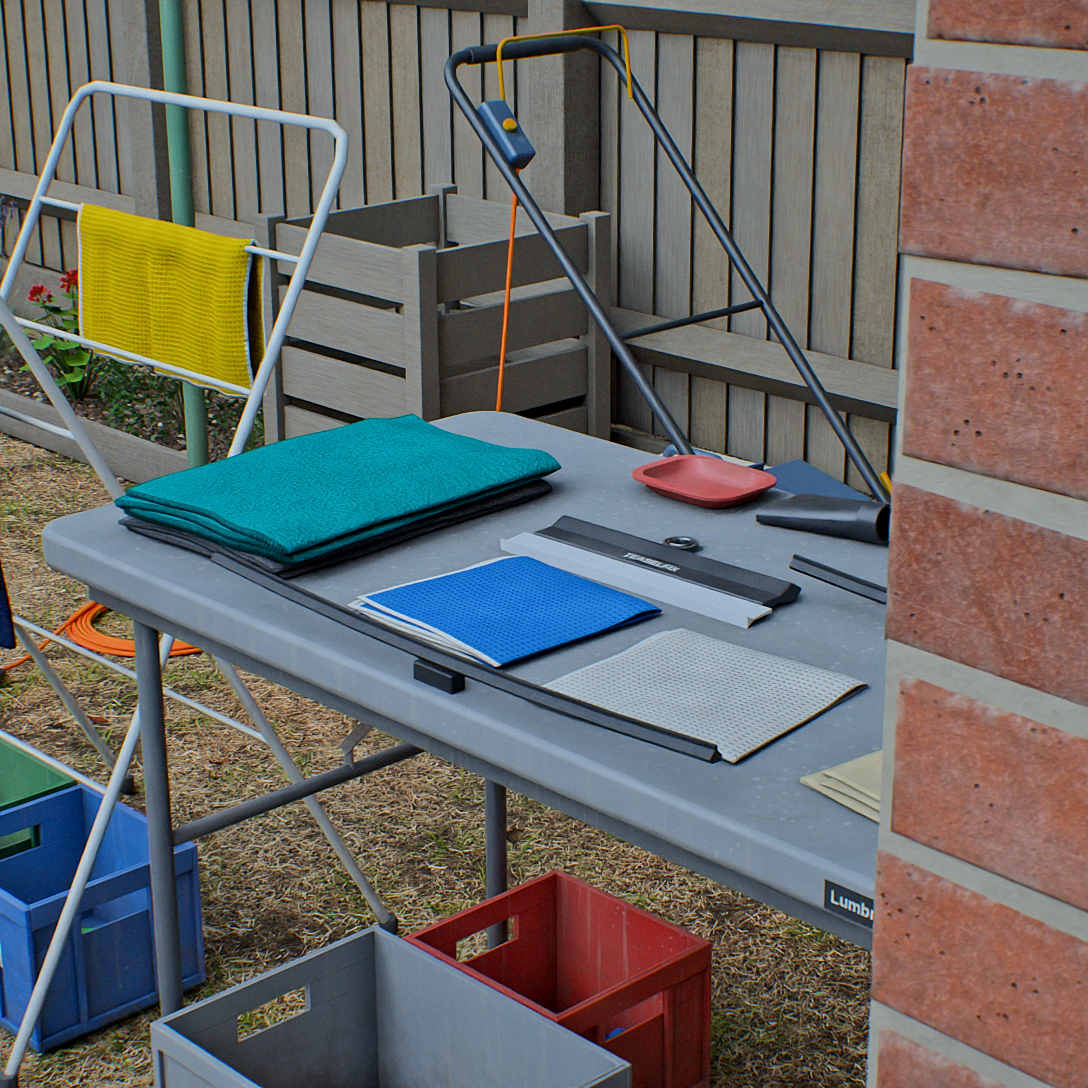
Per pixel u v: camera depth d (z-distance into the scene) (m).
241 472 2.233
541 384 4.347
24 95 6.013
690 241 4.380
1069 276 0.751
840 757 1.694
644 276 4.495
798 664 1.847
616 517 2.231
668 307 4.472
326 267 4.262
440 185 4.639
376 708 1.868
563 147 4.430
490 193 4.777
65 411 2.428
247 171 5.375
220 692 3.747
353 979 2.517
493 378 4.256
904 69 3.917
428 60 4.820
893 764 0.860
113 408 5.009
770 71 4.136
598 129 4.483
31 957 2.633
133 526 2.185
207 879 3.115
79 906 2.664
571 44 4.041
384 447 2.318
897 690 0.848
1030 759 0.807
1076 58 0.731
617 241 4.527
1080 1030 0.820
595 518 2.229
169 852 2.323
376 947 2.526
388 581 2.063
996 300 0.774
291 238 4.320
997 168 0.758
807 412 4.277
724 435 4.434
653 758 1.695
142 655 2.247
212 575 2.082
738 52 4.192
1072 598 0.780
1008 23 0.743
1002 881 0.834
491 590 2.012
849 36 3.942
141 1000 2.763
